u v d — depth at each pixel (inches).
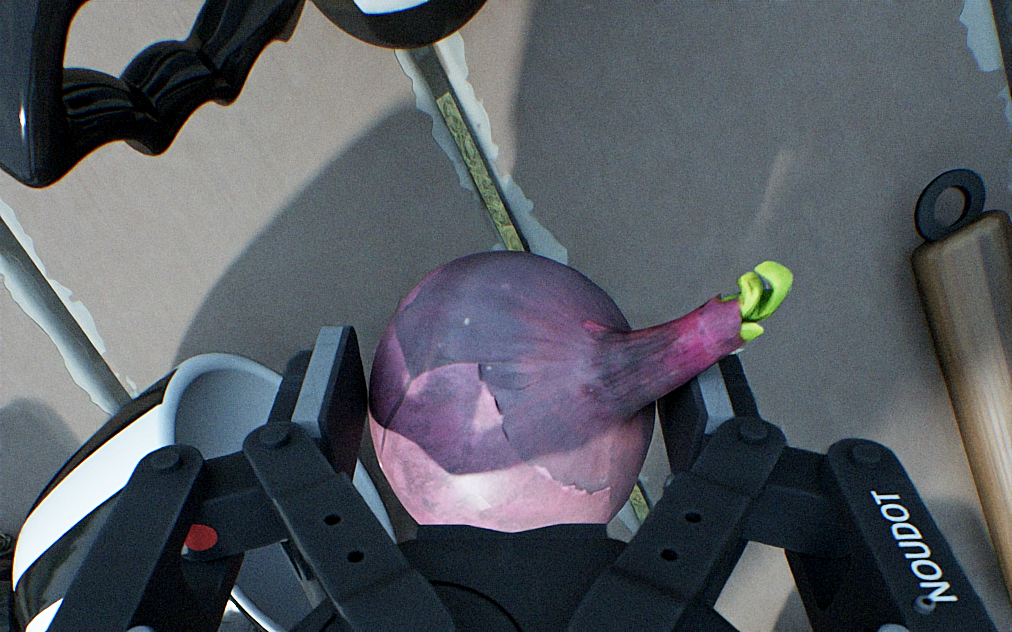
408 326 5.83
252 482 4.91
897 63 7.57
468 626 3.88
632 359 5.24
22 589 7.06
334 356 5.58
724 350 4.87
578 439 5.74
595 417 5.65
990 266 7.42
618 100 7.80
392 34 7.31
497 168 8.13
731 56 7.60
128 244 8.56
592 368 5.43
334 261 8.54
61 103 4.63
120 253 8.61
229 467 5.01
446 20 7.25
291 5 6.15
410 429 5.88
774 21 7.47
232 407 8.16
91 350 9.48
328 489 4.25
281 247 8.50
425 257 8.48
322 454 4.77
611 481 6.14
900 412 8.98
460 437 5.68
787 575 9.92
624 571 3.77
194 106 5.83
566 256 8.44
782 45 7.55
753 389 8.95
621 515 9.65
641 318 8.68
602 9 7.49
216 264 8.61
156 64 5.59
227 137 8.07
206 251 8.56
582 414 5.62
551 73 7.72
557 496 5.95
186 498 4.53
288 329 8.87
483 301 5.60
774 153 7.93
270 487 4.57
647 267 8.45
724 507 4.08
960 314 7.73
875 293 8.45
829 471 4.62
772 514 4.96
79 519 6.41
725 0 7.42
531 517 6.08
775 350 8.75
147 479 4.65
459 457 5.77
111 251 8.60
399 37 7.34
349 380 5.82
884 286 8.42
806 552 5.10
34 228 8.54
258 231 8.44
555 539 4.30
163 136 5.72
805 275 8.40
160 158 8.19
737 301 4.67
